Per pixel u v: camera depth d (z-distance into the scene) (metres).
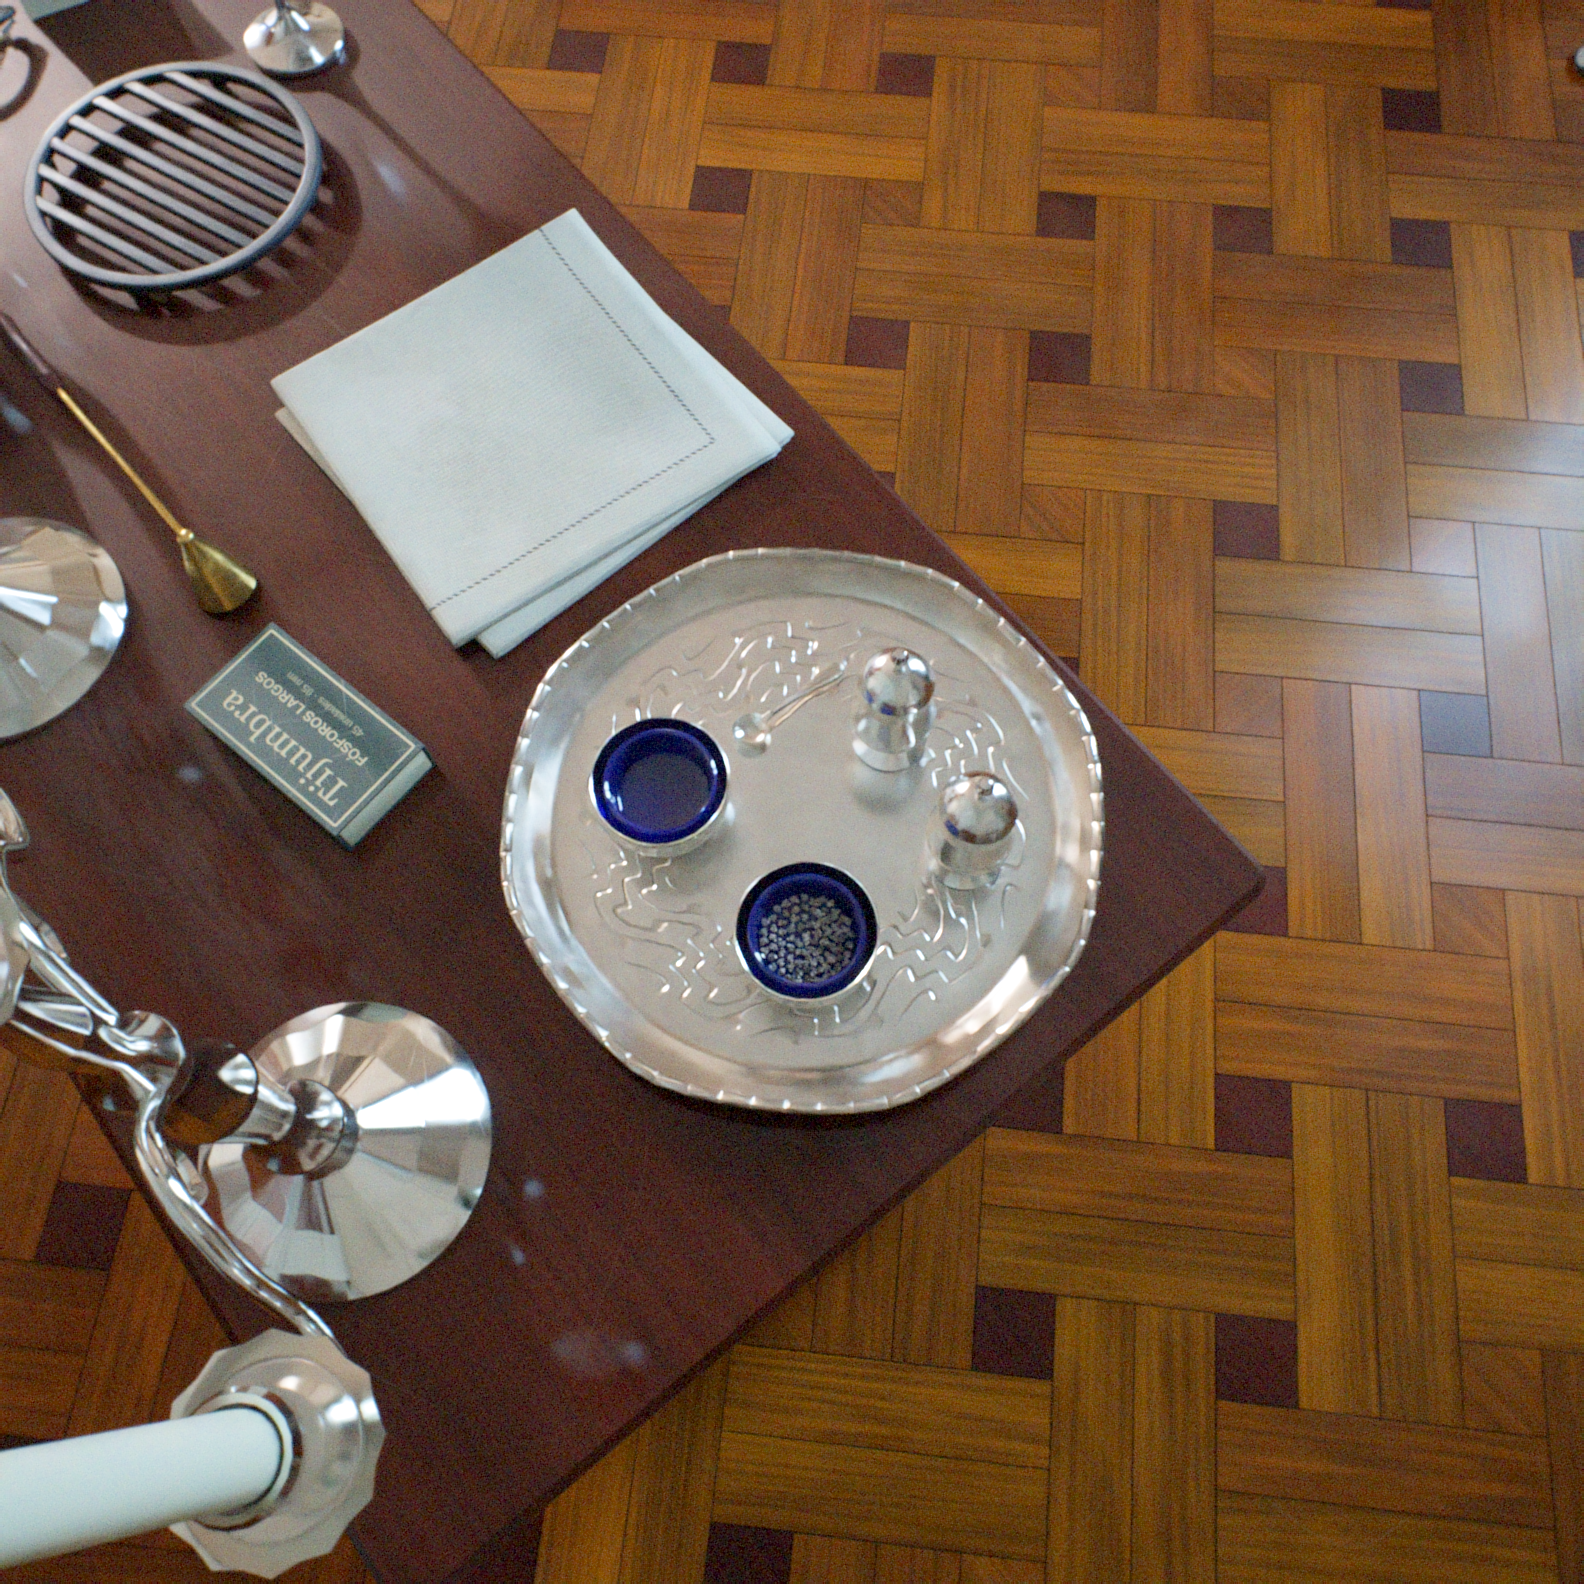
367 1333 0.612
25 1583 1.248
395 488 0.762
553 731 0.691
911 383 1.717
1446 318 1.744
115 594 0.739
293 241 0.837
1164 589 1.607
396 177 0.855
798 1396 1.298
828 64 1.913
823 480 0.771
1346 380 1.711
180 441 0.785
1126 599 1.603
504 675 0.729
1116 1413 1.290
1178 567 1.618
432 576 0.740
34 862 0.694
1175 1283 1.331
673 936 0.660
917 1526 1.257
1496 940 1.451
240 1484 0.296
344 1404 0.344
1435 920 1.459
